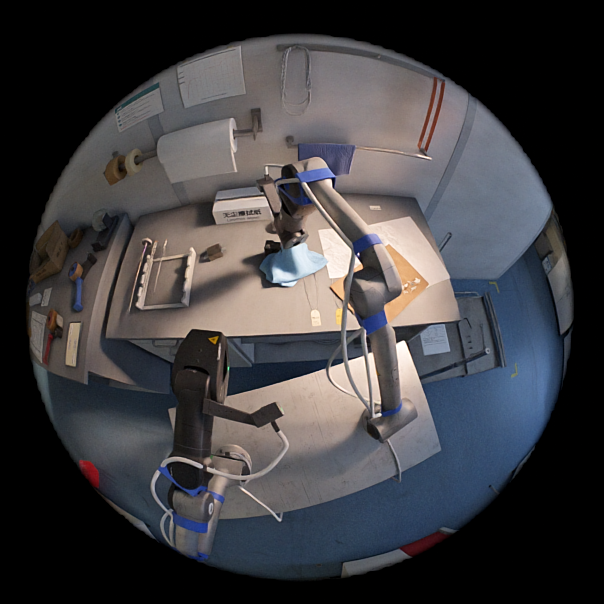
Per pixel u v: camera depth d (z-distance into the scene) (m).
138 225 0.928
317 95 0.559
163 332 0.731
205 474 0.303
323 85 0.519
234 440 0.595
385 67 0.405
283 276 0.780
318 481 0.550
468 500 0.998
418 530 0.958
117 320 0.745
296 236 0.596
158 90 0.398
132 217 0.951
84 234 0.877
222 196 0.876
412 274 0.813
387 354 0.404
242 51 0.341
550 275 1.643
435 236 1.252
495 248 1.319
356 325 0.744
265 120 0.644
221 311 0.761
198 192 0.907
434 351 1.389
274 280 0.769
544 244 1.728
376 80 0.476
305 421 0.620
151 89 0.372
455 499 1.039
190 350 0.377
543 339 1.502
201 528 0.241
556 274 1.487
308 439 0.600
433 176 0.857
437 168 0.811
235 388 1.427
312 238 0.873
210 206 0.950
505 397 1.335
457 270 1.611
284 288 0.793
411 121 0.620
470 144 0.641
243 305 0.770
